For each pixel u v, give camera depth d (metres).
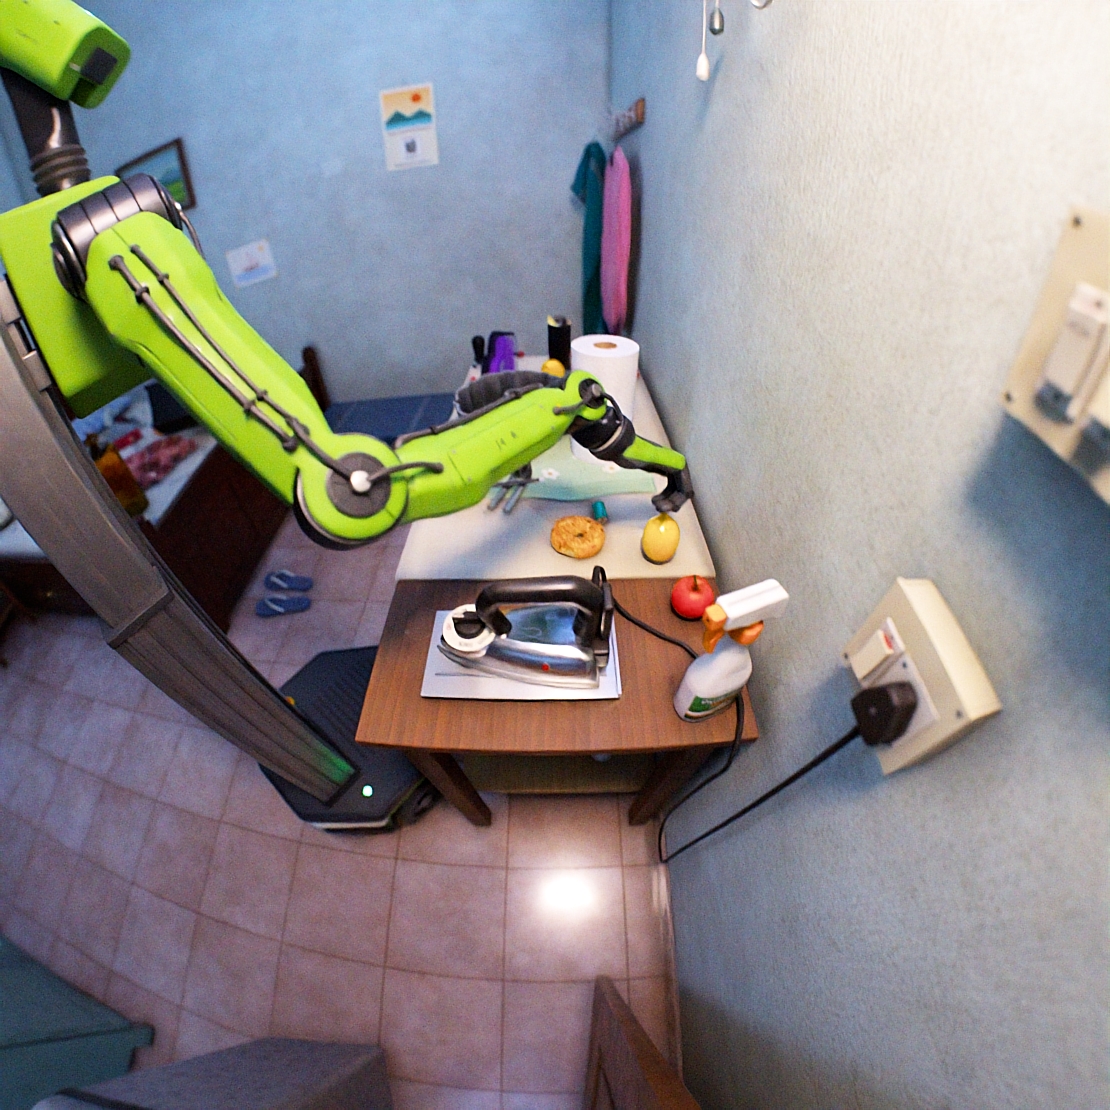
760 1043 0.318
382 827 0.964
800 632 0.431
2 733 0.995
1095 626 0.117
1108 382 0.086
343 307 2.019
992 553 0.190
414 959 0.788
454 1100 0.517
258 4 0.843
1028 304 0.140
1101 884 0.077
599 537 0.692
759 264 0.464
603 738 0.497
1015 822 0.141
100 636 1.445
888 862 0.239
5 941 0.423
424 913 0.880
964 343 0.195
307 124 1.331
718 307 0.621
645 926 0.856
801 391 0.413
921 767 0.231
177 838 0.919
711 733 0.493
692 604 0.581
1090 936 0.071
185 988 0.597
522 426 0.431
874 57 0.171
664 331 0.970
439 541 0.730
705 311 0.682
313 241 1.752
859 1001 0.206
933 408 0.233
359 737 0.493
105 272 0.200
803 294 0.380
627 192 1.034
